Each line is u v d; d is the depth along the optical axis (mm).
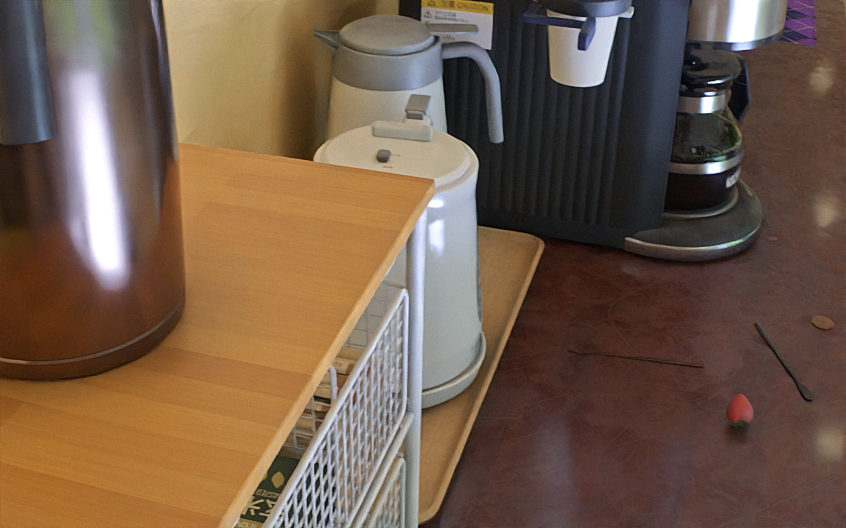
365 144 996
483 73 1171
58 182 476
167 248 539
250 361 547
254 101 1107
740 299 1218
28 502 459
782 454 1004
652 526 926
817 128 1603
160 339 554
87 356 526
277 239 644
